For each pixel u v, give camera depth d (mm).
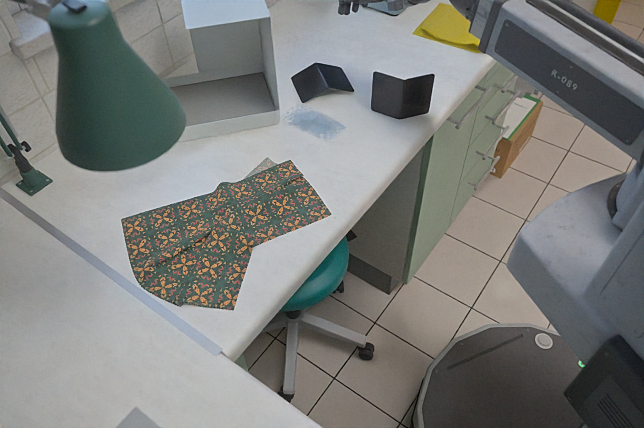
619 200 805
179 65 1331
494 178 2303
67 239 985
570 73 769
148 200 1044
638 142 736
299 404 1684
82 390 797
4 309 891
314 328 1737
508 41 831
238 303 889
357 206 1025
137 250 964
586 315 706
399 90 1130
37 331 863
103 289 912
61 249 970
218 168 1097
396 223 1631
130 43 1184
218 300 892
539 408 1409
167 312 880
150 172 1094
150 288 910
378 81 1142
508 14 809
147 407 778
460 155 1630
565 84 785
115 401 785
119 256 957
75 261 952
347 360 1778
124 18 1141
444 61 1325
